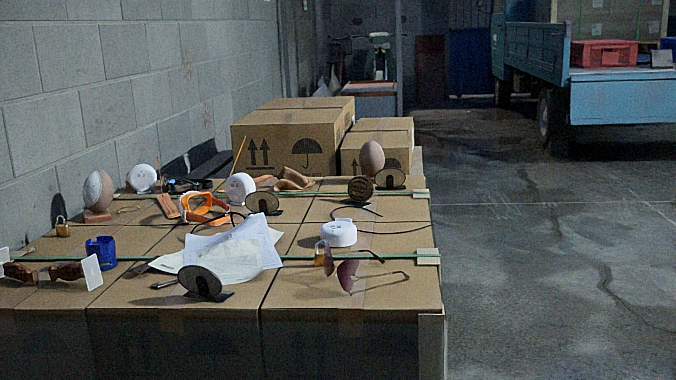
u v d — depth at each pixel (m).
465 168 5.042
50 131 1.838
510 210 3.910
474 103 8.769
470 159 5.351
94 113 2.104
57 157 1.873
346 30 9.115
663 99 4.549
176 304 1.249
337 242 1.520
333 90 6.613
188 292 1.298
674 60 5.100
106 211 1.859
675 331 2.363
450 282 2.889
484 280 2.894
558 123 5.161
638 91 4.559
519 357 2.232
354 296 1.250
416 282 1.304
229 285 1.331
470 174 4.844
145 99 2.521
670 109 4.552
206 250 1.507
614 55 4.914
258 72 4.500
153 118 2.599
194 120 3.107
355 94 5.651
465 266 3.066
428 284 1.292
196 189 2.077
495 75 8.044
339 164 2.509
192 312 1.231
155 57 2.631
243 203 1.923
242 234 1.546
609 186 4.345
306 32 6.785
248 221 1.616
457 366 2.192
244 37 4.118
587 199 4.068
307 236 1.616
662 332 2.360
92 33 2.101
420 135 6.551
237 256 1.471
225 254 1.480
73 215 1.960
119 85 2.293
